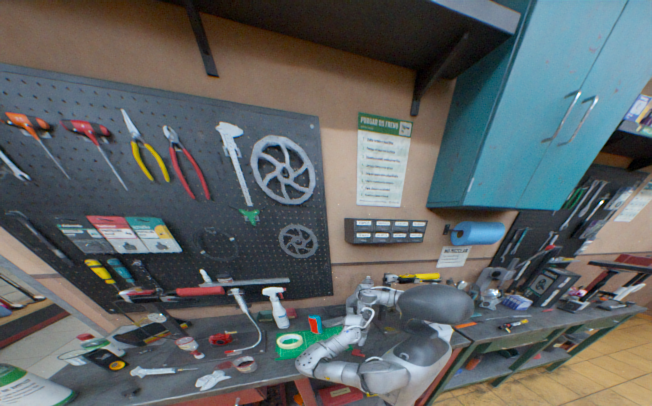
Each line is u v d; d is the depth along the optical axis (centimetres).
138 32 44.1
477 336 89.0
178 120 53.1
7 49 41.5
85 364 66.2
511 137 61.6
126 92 48.0
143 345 74.7
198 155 58.6
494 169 67.1
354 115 63.2
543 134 63.7
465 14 42.7
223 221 71.8
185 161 58.7
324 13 43.2
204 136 56.4
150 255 72.8
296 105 58.3
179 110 52.0
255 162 60.7
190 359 68.8
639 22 51.1
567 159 72.1
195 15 41.7
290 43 50.6
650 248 176.9
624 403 153.2
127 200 61.1
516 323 94.2
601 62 54.7
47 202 56.8
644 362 199.7
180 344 61.8
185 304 89.8
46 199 56.3
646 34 53.2
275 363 69.2
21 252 63.7
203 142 57.1
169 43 46.0
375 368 38.6
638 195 124.7
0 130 46.8
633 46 54.2
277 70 52.9
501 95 54.0
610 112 64.8
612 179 108.4
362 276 108.8
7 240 61.0
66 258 65.6
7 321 197.0
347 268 102.5
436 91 64.7
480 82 57.7
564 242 134.7
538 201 81.5
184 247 74.1
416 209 90.7
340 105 60.8
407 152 74.0
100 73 46.2
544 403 151.1
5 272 227.8
